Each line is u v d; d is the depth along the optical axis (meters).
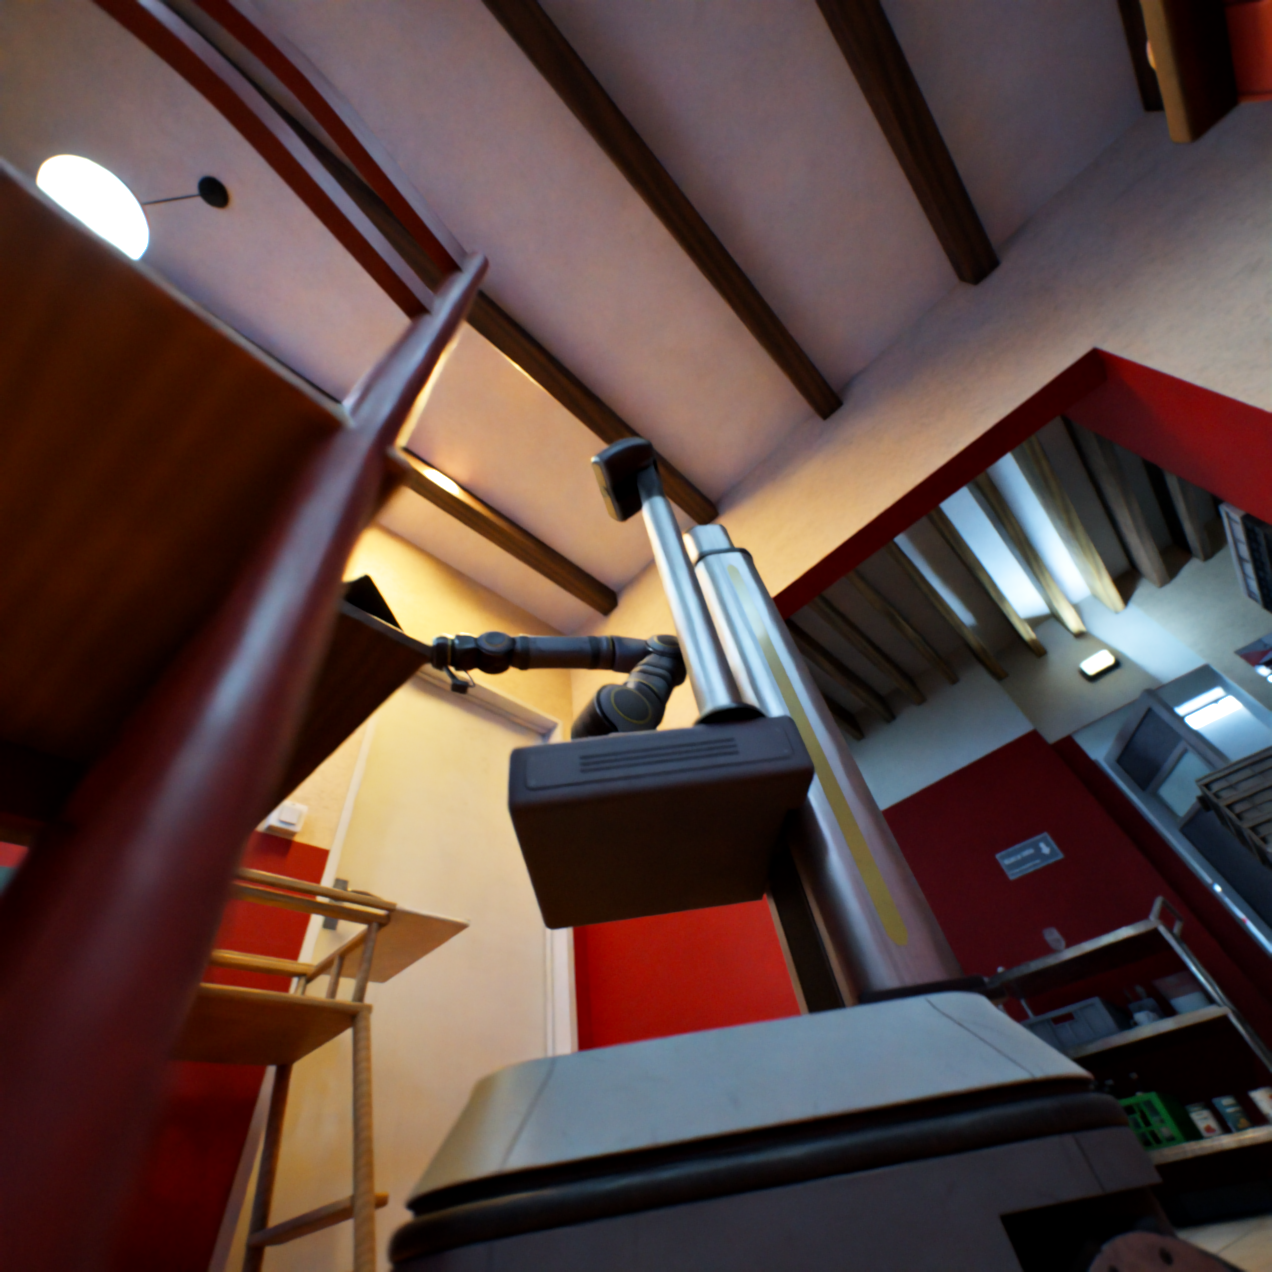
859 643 3.797
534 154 2.019
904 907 0.522
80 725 0.400
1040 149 2.199
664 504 0.972
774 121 2.044
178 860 0.114
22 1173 0.077
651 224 2.197
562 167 2.052
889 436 2.317
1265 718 3.320
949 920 3.528
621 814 0.560
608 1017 1.936
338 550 0.218
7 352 0.253
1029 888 3.320
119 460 0.289
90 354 0.258
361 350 2.351
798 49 1.929
